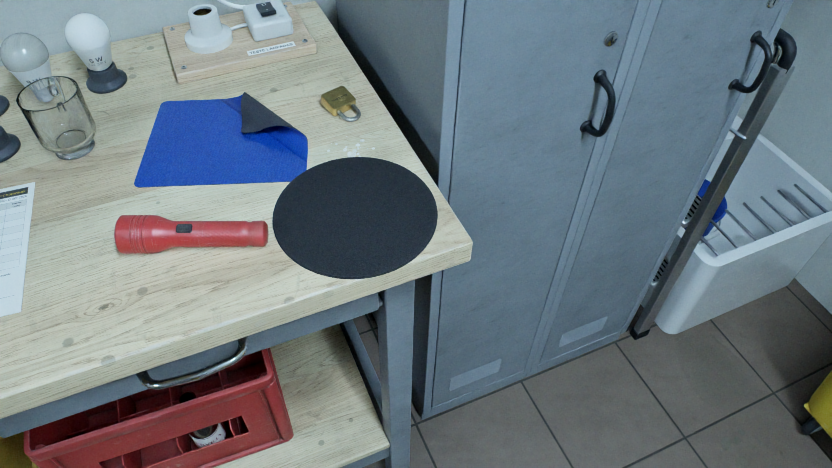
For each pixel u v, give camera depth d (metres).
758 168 1.785
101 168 0.789
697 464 1.447
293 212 0.737
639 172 1.083
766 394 1.570
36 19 0.924
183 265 0.686
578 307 1.390
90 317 0.638
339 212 0.739
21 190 0.759
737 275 1.541
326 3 1.106
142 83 0.913
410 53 0.828
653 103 0.954
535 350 1.466
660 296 1.524
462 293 1.132
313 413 1.261
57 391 0.604
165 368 0.742
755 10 0.893
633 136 0.996
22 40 0.793
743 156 1.180
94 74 0.880
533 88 0.821
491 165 0.901
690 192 1.221
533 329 1.374
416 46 0.800
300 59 0.960
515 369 1.500
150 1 0.976
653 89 0.929
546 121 0.880
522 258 1.130
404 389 1.061
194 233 0.678
